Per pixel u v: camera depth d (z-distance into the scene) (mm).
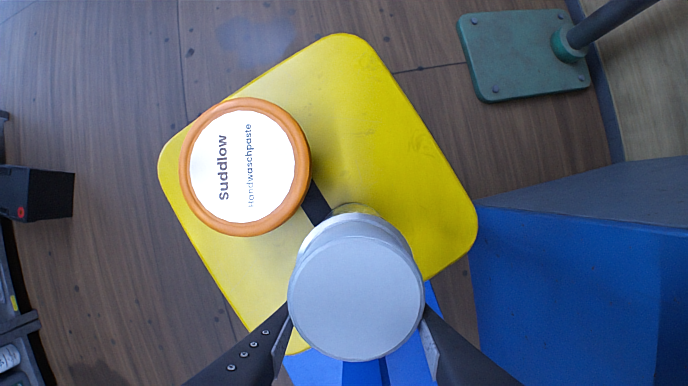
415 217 330
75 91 981
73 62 982
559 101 982
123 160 980
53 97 981
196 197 248
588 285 361
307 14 983
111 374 976
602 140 981
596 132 982
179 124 981
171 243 979
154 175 980
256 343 110
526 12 938
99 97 981
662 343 230
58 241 978
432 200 330
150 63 982
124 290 978
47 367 975
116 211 979
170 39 982
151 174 980
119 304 977
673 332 216
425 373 965
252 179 248
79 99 981
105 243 978
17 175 757
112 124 980
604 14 677
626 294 288
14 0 983
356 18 983
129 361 976
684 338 202
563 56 906
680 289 210
